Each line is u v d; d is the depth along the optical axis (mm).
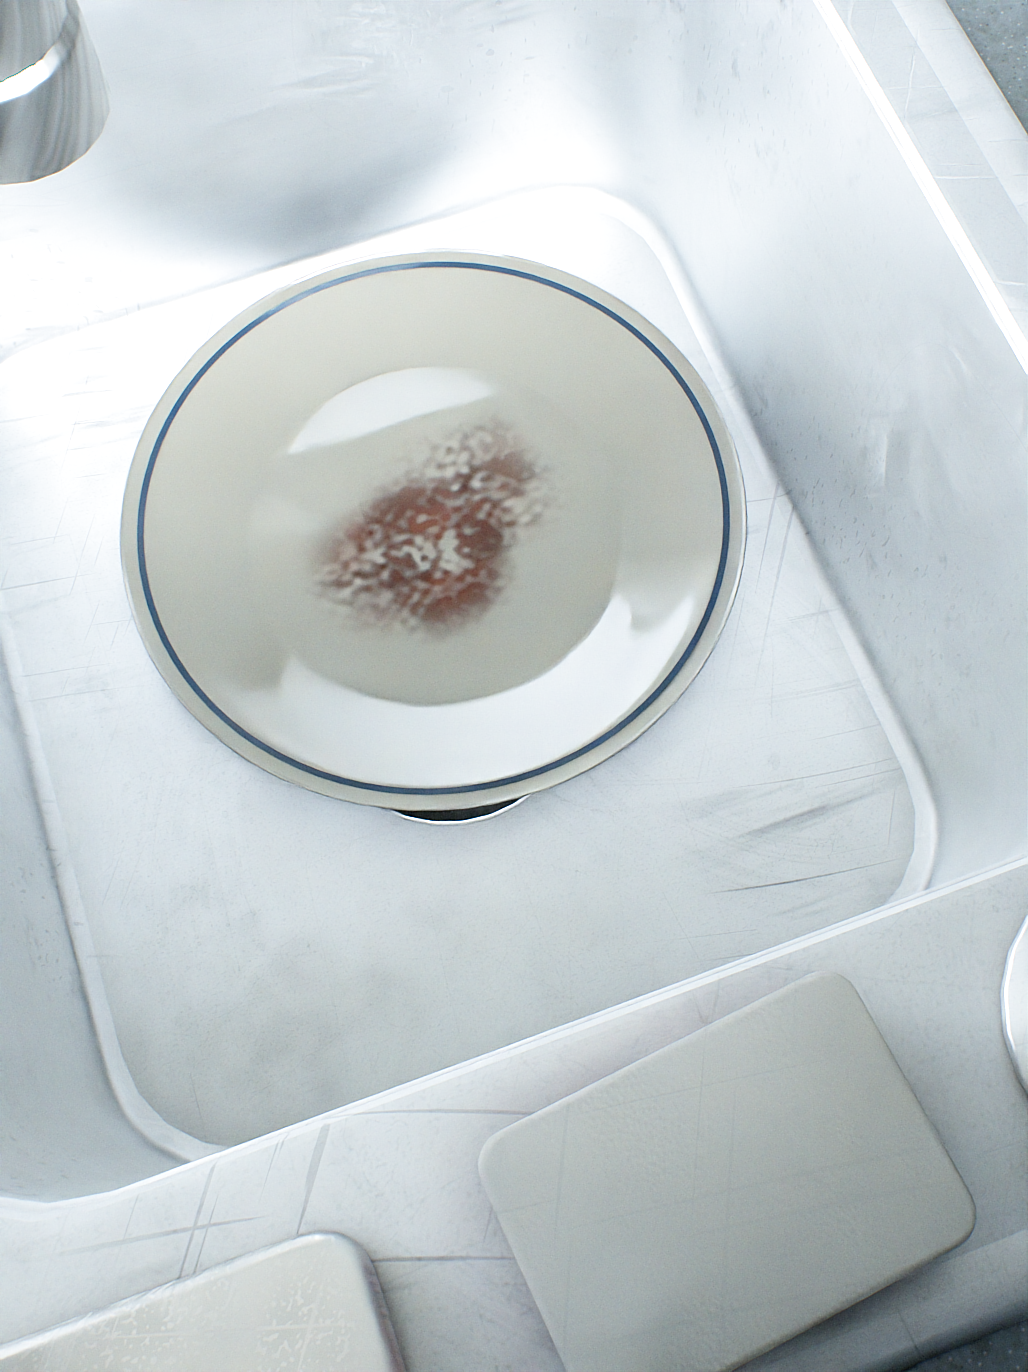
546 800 588
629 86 629
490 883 576
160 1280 343
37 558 630
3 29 181
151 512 613
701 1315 309
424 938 569
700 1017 363
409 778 570
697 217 636
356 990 562
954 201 448
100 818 588
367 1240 345
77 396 658
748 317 616
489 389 649
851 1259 312
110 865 581
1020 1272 339
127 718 603
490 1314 339
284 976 564
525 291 650
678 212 655
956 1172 318
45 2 184
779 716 599
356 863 580
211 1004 561
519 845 581
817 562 620
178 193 618
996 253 441
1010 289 437
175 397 630
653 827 583
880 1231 314
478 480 633
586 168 680
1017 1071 354
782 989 334
